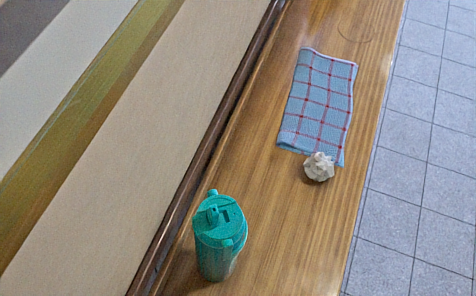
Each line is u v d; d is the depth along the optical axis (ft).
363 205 6.573
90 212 1.297
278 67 3.346
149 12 1.063
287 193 2.771
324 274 2.510
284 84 3.258
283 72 3.322
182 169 2.255
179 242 2.397
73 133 0.888
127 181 1.516
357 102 3.221
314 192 2.790
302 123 3.067
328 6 3.776
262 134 2.999
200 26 1.731
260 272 2.486
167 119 1.721
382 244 6.261
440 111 7.691
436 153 7.197
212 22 1.877
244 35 2.650
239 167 2.845
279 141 2.937
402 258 6.172
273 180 2.813
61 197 1.091
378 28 3.676
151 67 1.378
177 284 2.413
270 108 3.126
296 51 3.453
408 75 8.098
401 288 5.941
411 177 6.908
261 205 2.711
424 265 6.143
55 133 0.844
